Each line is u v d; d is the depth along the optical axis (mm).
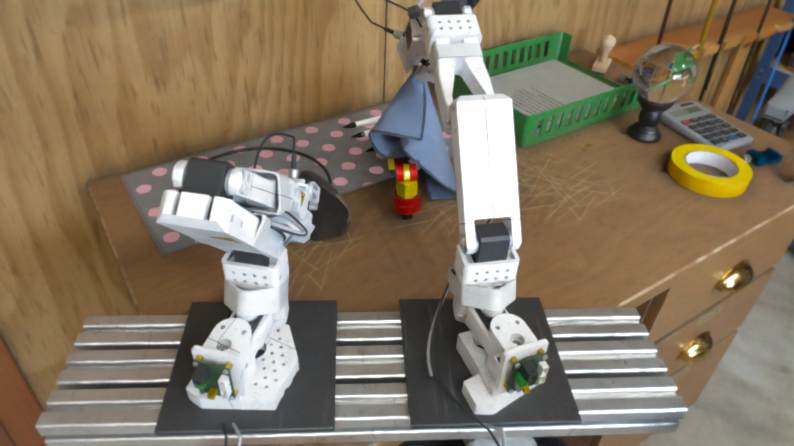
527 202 885
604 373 594
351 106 1095
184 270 746
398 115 794
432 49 600
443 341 608
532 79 1194
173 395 547
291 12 929
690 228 847
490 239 527
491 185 530
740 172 924
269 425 525
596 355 614
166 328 624
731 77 1818
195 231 422
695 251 806
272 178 512
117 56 822
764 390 1531
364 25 1016
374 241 802
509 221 538
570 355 612
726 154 966
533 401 554
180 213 400
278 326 584
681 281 865
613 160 987
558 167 964
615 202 892
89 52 799
